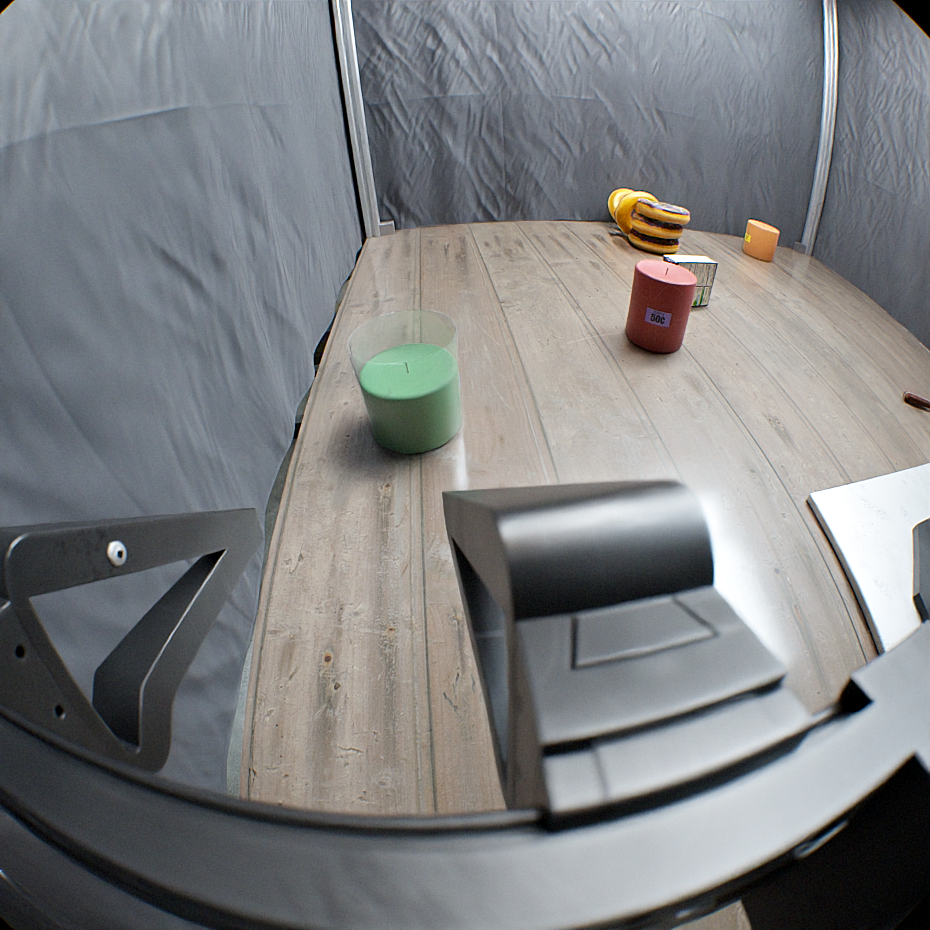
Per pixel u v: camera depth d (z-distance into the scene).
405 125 0.658
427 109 0.638
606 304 0.519
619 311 0.504
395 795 0.176
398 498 0.318
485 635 0.069
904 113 0.256
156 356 0.180
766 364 0.416
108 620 0.127
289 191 0.373
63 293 0.106
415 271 0.634
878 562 0.215
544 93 0.608
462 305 0.531
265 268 0.320
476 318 0.503
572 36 0.506
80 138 0.090
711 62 0.491
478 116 0.655
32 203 0.076
